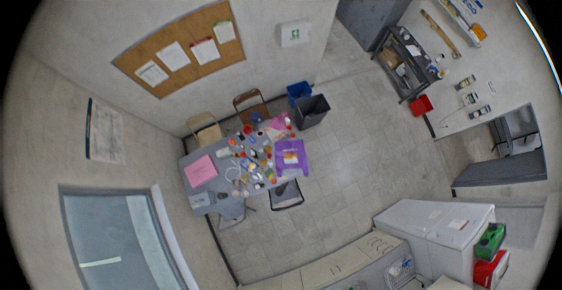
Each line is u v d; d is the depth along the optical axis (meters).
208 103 2.065
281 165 1.836
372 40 2.667
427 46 1.949
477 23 0.869
